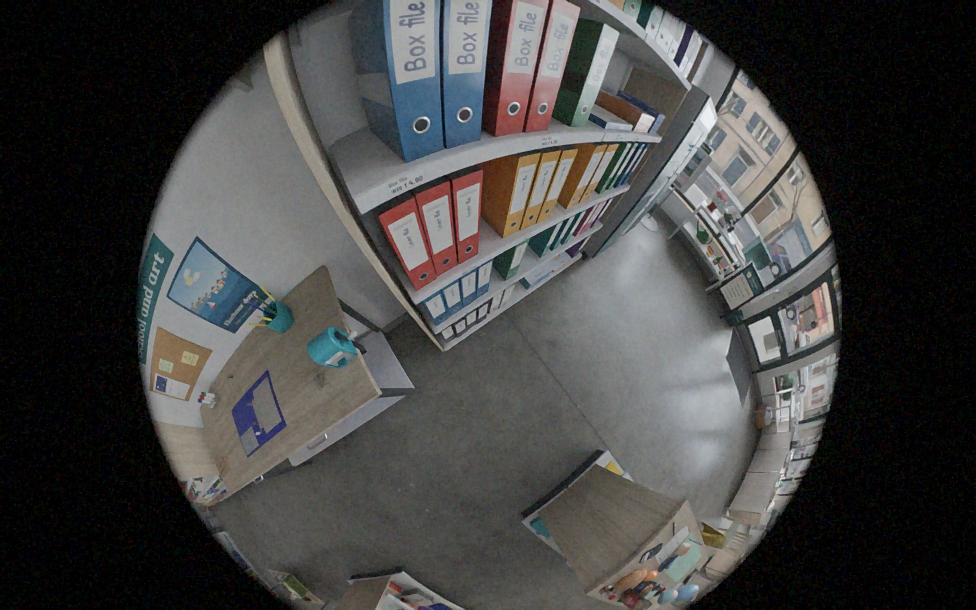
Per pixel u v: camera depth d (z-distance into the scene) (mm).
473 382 1419
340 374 534
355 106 271
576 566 435
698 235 1761
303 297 600
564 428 1348
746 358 1680
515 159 418
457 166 311
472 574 848
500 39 127
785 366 843
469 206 455
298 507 843
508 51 147
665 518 390
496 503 1133
